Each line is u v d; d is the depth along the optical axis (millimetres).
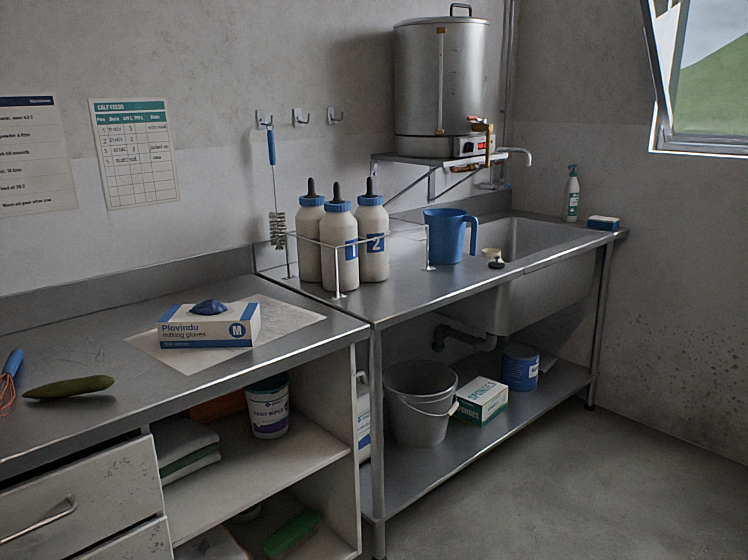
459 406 2253
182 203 1688
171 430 1528
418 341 2585
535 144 2626
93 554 1113
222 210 1780
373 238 1692
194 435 1502
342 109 2000
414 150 1978
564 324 2734
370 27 1999
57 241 1485
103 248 1566
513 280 1976
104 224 1553
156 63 1547
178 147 1641
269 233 1876
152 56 1536
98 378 1127
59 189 1458
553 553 1849
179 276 1716
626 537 1908
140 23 1497
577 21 2347
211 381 1186
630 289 2444
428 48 1848
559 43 2427
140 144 1567
